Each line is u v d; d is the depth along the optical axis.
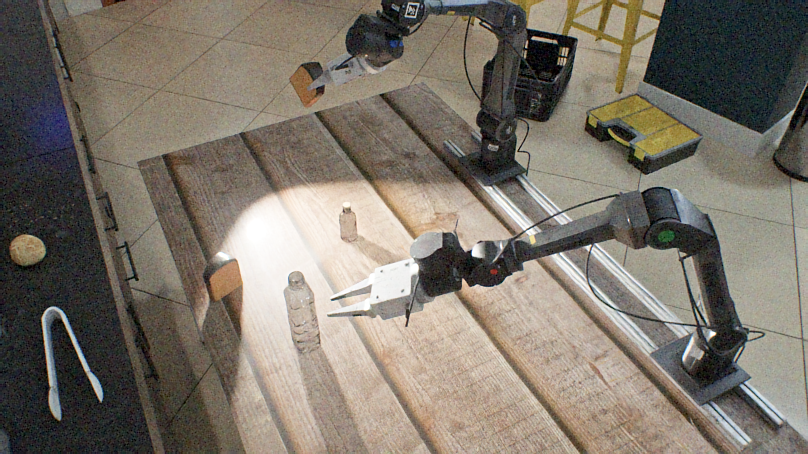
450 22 3.975
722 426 1.153
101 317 1.128
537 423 1.178
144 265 2.507
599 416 1.187
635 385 1.234
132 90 3.440
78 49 3.775
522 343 1.308
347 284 1.428
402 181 1.686
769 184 2.822
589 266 1.460
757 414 1.187
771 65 2.725
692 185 2.822
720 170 2.896
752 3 2.671
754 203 2.732
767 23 2.662
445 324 1.345
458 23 3.965
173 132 3.154
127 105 3.334
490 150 1.628
